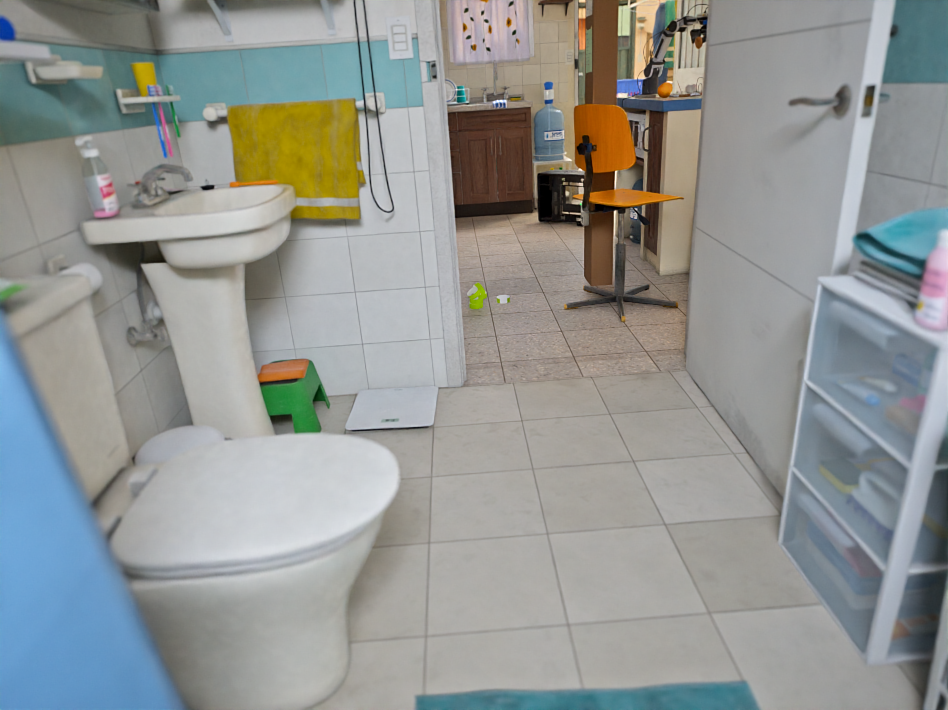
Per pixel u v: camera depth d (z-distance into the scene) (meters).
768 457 1.769
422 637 1.351
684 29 3.550
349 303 2.319
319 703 1.213
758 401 1.813
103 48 1.664
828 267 1.406
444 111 2.119
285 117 1.970
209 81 2.016
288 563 0.989
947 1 1.305
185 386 1.826
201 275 1.676
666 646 1.293
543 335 2.902
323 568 1.019
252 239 1.569
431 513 1.742
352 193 2.074
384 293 2.310
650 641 1.306
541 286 3.590
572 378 2.469
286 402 2.116
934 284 0.989
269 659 1.124
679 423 2.106
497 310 3.257
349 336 2.368
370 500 1.055
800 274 1.531
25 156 1.332
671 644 1.296
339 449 1.207
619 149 2.770
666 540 1.585
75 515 0.536
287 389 2.106
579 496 1.772
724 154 1.952
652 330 2.878
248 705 1.170
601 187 3.332
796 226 1.537
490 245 4.567
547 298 3.387
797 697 1.171
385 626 1.385
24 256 1.306
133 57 1.827
